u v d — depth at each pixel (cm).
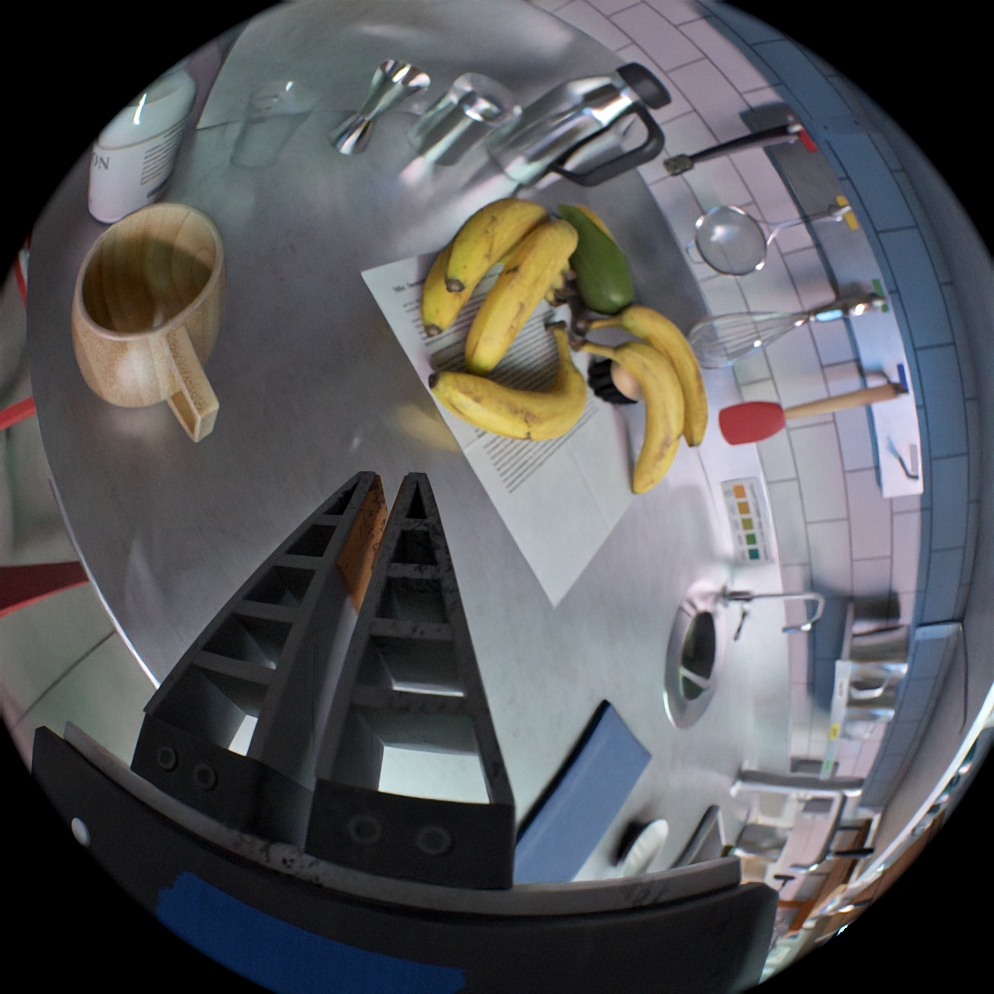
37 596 21.0
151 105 6.5
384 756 23.7
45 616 52.1
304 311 23.4
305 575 7.7
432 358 29.6
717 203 39.6
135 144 8.2
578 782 34.6
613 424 43.8
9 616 41.6
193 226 12.7
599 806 36.6
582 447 39.8
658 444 39.2
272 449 21.7
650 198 43.3
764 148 30.5
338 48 15.2
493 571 31.4
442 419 29.8
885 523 43.6
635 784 41.5
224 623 6.4
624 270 38.9
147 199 13.6
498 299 27.4
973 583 31.3
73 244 11.0
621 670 41.0
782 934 98.1
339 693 5.6
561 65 26.9
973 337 20.9
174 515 17.6
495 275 34.8
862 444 42.3
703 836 53.9
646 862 41.8
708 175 37.8
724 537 62.5
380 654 7.0
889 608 46.9
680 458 54.3
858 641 46.3
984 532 27.3
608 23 27.4
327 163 24.1
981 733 29.2
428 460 28.7
